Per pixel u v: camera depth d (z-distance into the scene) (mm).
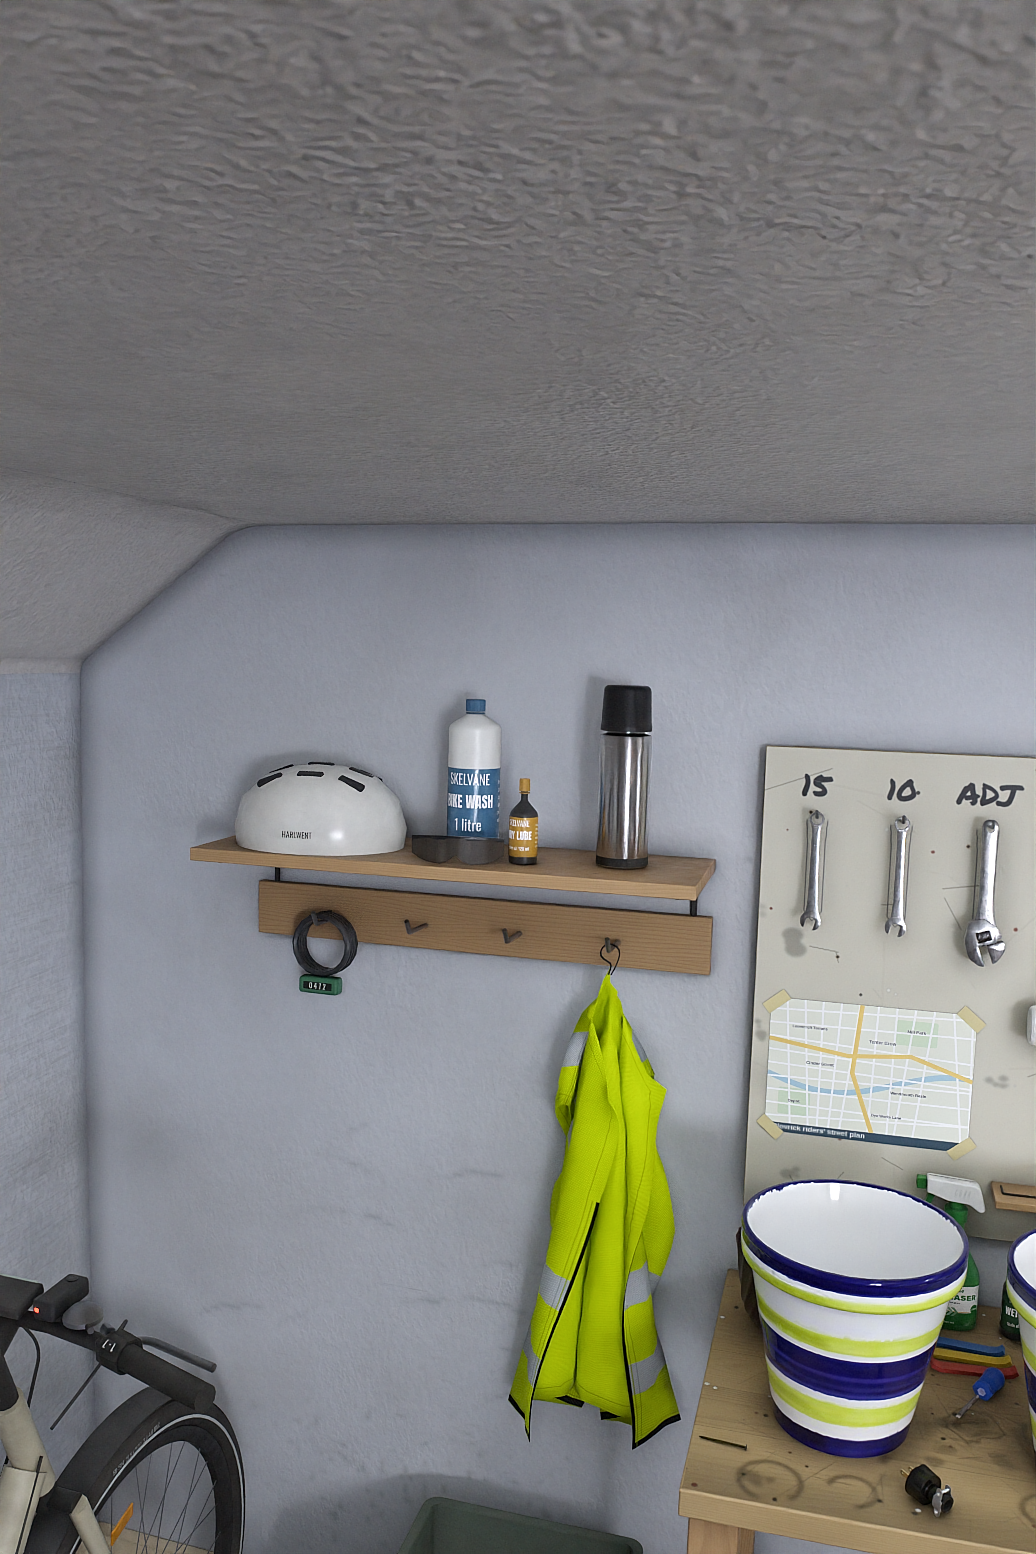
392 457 1272
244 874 2073
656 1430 1870
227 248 612
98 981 2174
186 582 2054
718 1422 1503
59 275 660
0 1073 1969
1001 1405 1543
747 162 489
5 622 1805
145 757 2106
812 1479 1396
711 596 1816
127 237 597
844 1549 1890
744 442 1128
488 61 409
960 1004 1739
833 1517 1331
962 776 1710
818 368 833
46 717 2042
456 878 1710
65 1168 2151
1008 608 1703
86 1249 2223
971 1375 1609
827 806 1766
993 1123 1740
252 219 569
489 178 514
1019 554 1693
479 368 864
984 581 1709
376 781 1856
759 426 1048
